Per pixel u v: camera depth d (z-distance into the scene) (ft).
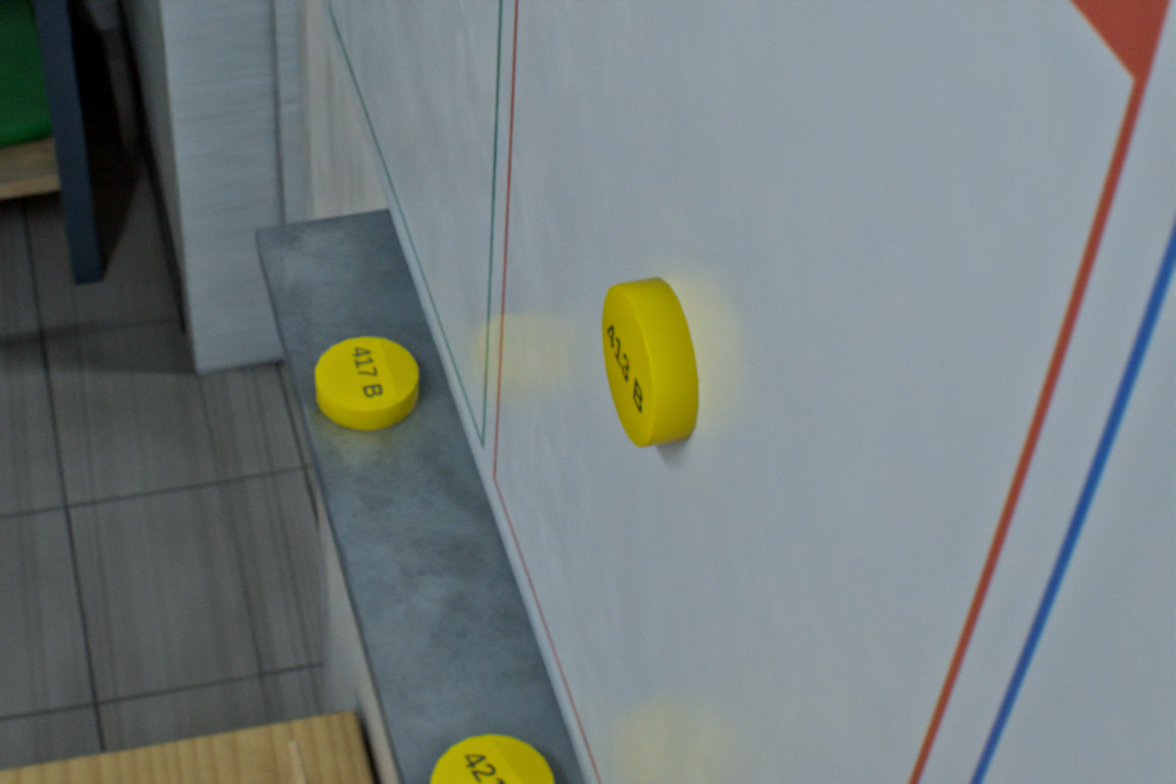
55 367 8.649
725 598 1.424
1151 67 0.759
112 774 4.163
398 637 2.126
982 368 0.954
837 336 1.140
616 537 1.711
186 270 8.194
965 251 0.955
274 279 2.554
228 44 7.495
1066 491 0.881
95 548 7.883
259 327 8.495
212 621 7.603
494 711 2.050
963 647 1.017
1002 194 0.907
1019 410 0.919
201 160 7.832
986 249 0.932
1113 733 0.860
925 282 1.007
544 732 2.029
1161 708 0.813
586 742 1.938
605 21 1.514
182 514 8.013
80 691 7.356
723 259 1.324
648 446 1.452
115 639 7.541
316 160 3.681
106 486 8.130
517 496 2.097
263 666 7.439
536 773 1.950
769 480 1.294
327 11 2.907
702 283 1.376
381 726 4.017
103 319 8.870
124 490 8.113
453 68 2.094
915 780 1.104
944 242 0.978
